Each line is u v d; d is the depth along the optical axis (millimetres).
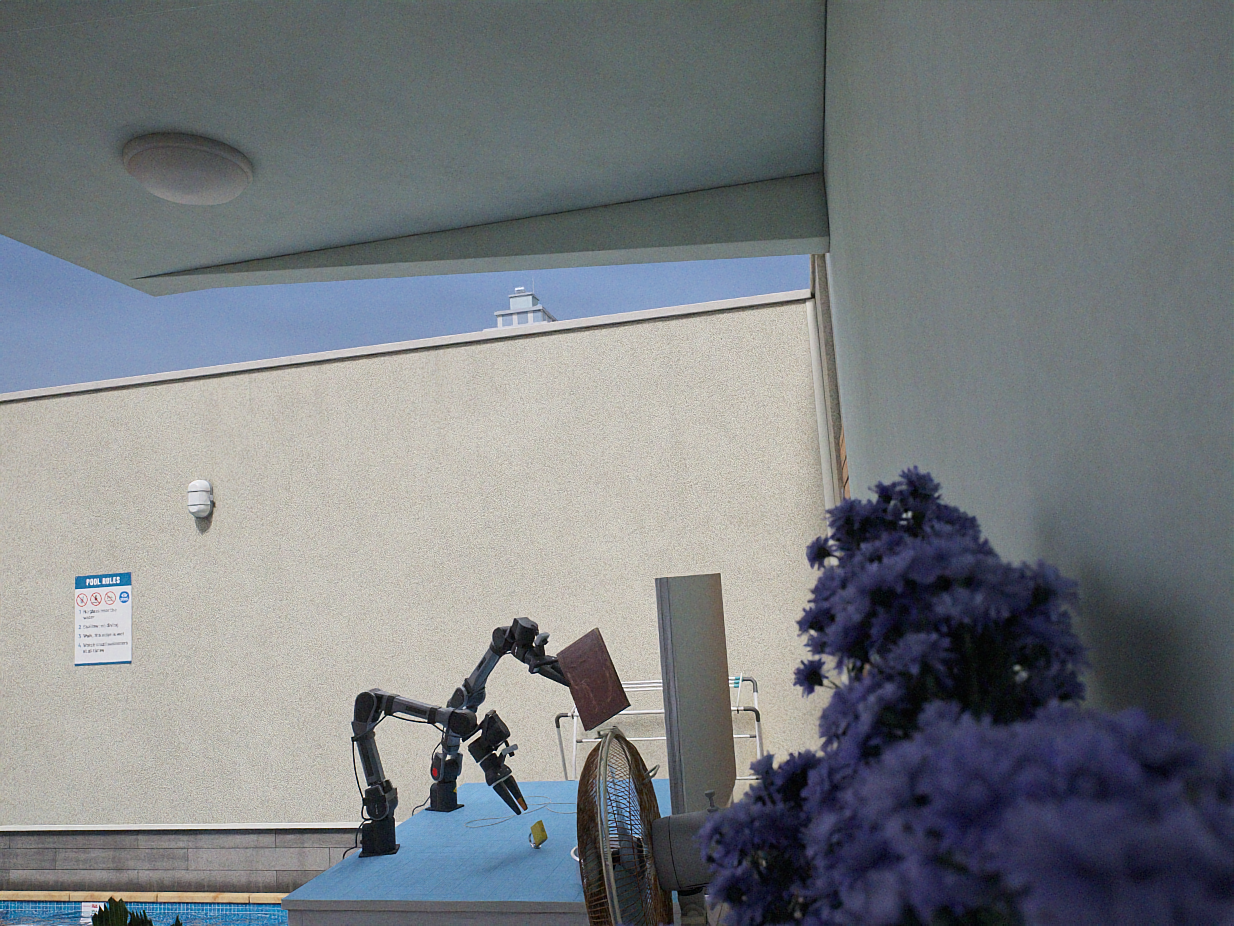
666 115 2203
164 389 5429
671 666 1973
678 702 1962
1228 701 287
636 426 4767
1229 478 273
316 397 5200
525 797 2953
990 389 601
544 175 2483
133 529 5373
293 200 2534
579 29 1836
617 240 2686
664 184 2592
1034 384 488
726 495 4625
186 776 5123
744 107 2190
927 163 771
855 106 1393
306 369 5233
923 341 893
